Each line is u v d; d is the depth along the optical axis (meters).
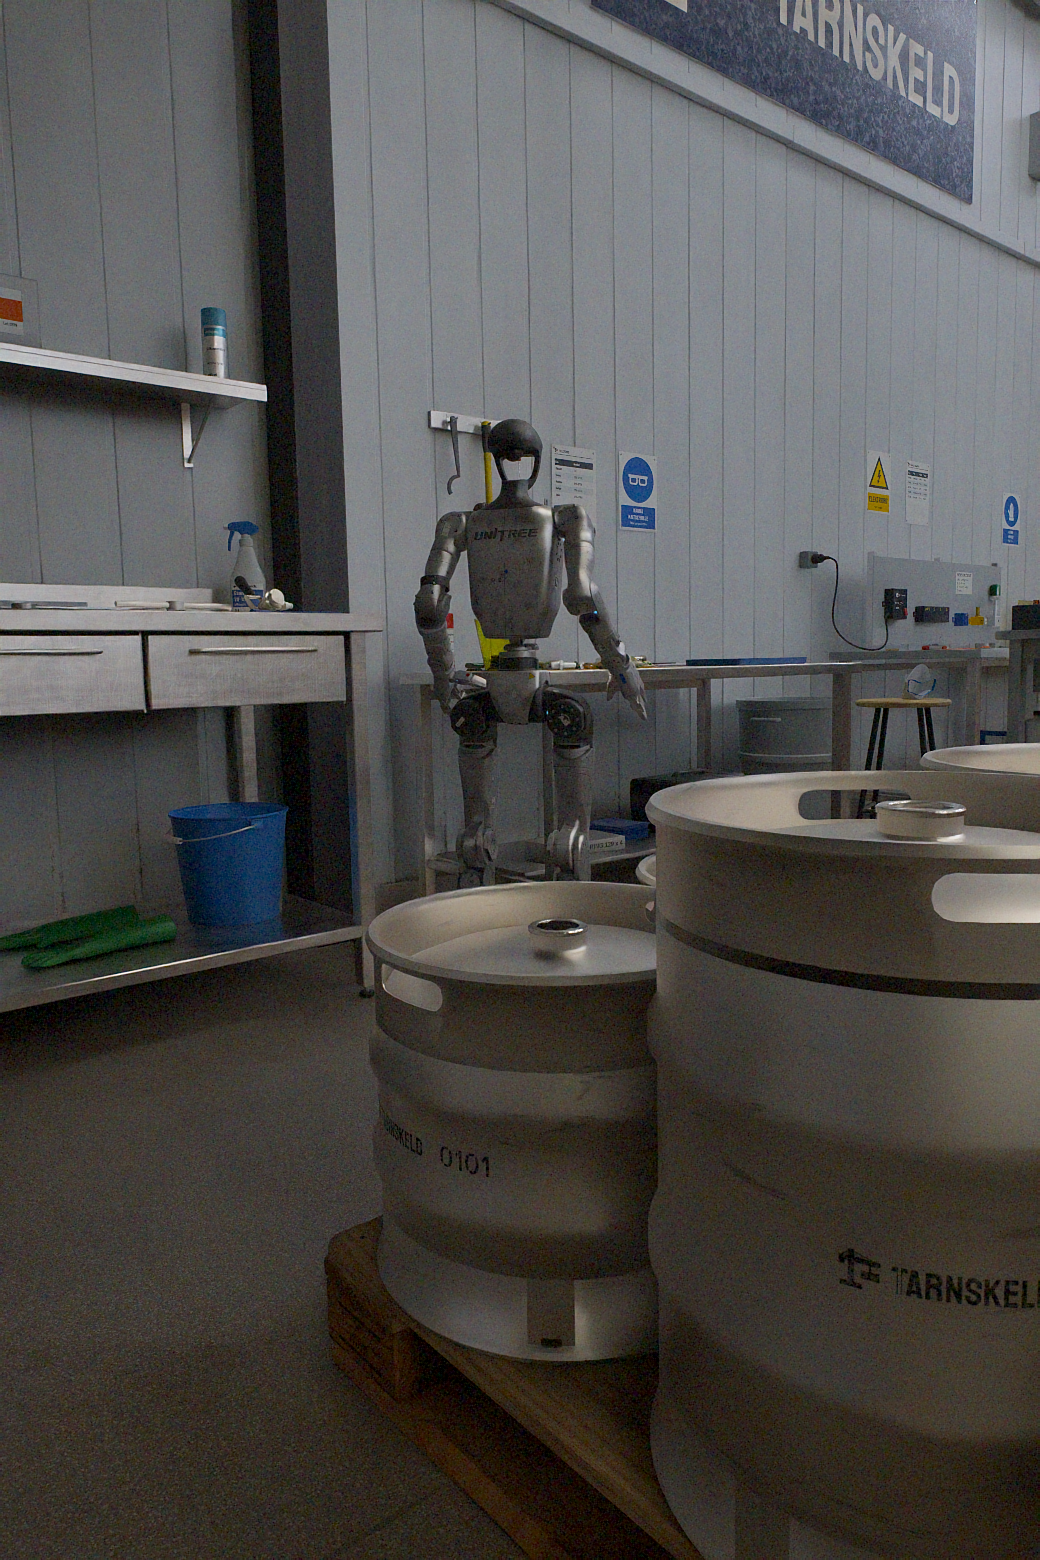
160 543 2.761
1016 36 5.360
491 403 3.414
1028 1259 0.610
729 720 4.294
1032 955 0.591
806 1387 0.657
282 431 2.829
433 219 3.225
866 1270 0.636
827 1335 0.653
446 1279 0.990
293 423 2.788
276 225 2.759
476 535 2.315
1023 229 5.545
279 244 2.756
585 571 2.222
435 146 3.211
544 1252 0.948
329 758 2.925
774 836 0.639
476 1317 0.975
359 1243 1.162
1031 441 5.767
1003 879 0.664
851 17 4.459
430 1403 1.081
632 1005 0.930
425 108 3.181
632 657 2.968
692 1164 0.734
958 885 0.656
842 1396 0.644
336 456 2.872
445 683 2.539
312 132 2.761
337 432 2.869
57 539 2.598
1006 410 5.566
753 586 4.337
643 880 1.334
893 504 4.947
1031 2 5.431
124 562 2.706
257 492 2.928
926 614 4.609
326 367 2.834
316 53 2.752
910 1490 0.639
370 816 2.438
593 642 2.311
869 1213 0.631
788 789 0.967
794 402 4.417
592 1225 0.936
